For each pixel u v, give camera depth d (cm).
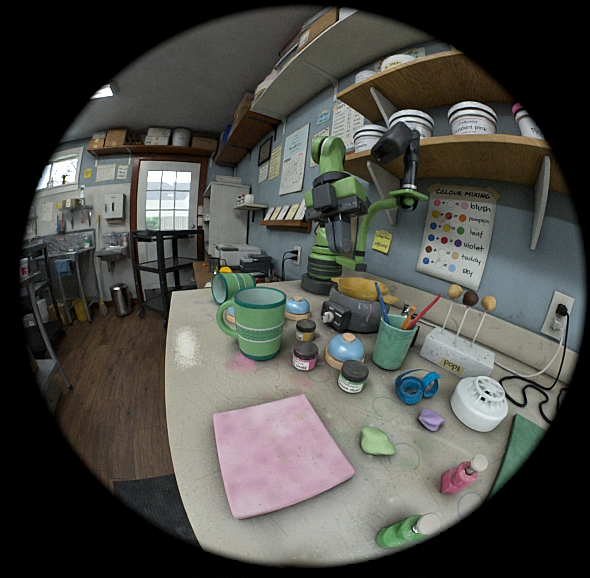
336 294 43.7
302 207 101.5
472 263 40.6
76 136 80.6
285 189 119.1
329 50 44.4
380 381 27.2
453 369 27.8
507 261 32.4
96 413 60.0
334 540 6.5
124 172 153.5
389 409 21.6
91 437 44.1
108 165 135.8
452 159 31.0
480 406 16.2
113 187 151.2
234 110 141.9
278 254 136.9
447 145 26.3
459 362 26.9
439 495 8.8
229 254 135.4
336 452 14.5
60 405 45.2
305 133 94.5
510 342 30.8
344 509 9.5
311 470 12.6
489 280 37.2
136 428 66.2
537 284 25.5
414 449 15.1
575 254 14.8
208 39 44.9
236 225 180.9
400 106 43.1
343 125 71.0
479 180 34.7
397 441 16.6
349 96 44.2
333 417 20.5
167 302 165.9
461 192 39.9
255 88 103.3
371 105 46.9
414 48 29.7
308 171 97.8
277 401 20.6
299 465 13.0
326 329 43.1
